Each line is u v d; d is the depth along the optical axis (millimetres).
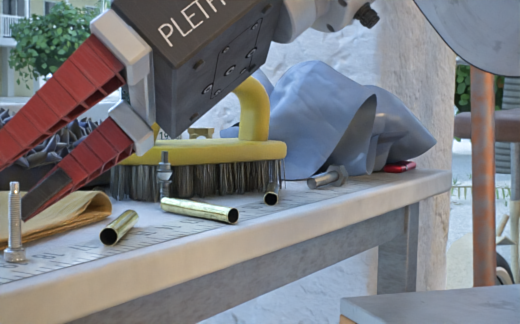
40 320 369
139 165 618
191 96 424
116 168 621
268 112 696
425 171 885
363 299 821
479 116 1047
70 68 357
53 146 604
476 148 1053
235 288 573
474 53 468
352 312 803
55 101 356
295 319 1033
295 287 1029
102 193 534
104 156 454
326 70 761
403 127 829
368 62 966
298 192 690
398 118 828
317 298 1017
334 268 1003
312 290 1019
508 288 879
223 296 560
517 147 1880
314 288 1018
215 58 402
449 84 1191
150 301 488
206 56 389
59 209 515
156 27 374
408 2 1022
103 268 406
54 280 378
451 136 1211
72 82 357
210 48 384
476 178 1055
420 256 1131
